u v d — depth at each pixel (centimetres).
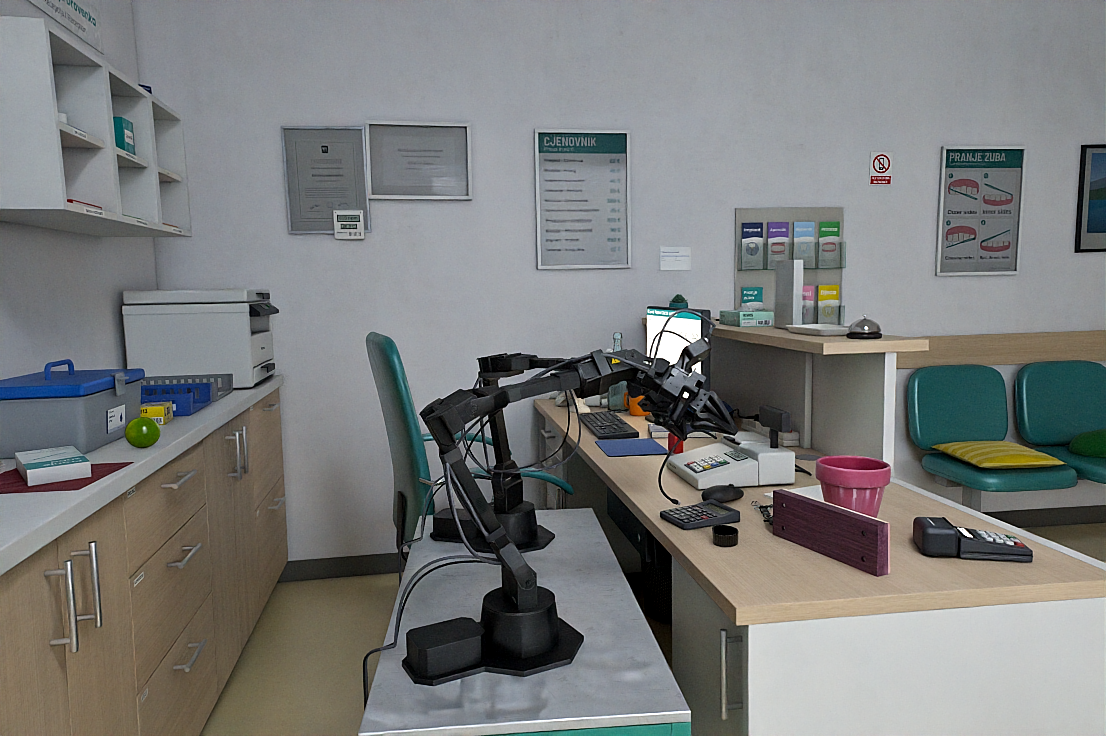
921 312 372.9
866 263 365.9
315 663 264.6
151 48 308.7
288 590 328.7
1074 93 373.1
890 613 126.2
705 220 351.4
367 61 321.6
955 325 376.4
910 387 366.0
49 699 128.8
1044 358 383.9
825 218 359.0
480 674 123.8
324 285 328.1
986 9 361.8
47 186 174.8
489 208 335.6
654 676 122.1
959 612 128.0
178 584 192.6
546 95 334.4
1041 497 393.7
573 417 296.4
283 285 325.6
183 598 196.1
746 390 280.4
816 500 147.5
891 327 371.3
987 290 377.1
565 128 337.2
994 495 389.5
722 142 348.9
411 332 335.9
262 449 291.9
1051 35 368.1
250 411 274.7
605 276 346.8
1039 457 332.3
